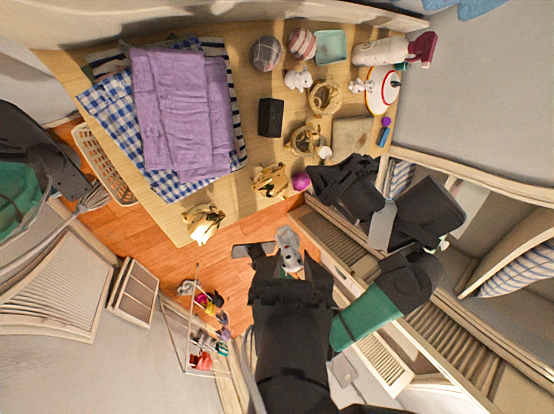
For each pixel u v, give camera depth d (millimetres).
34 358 500
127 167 342
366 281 1142
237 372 2336
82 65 220
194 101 264
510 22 332
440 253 997
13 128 209
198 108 273
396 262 183
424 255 195
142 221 1214
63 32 176
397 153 788
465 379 595
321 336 141
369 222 223
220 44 287
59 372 533
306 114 496
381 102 568
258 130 444
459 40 400
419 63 529
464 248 937
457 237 963
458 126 516
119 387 691
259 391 82
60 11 153
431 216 164
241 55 341
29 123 214
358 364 2332
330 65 448
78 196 303
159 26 231
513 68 347
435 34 280
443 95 514
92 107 213
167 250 1443
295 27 355
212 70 255
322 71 448
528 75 336
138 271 1313
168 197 341
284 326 126
